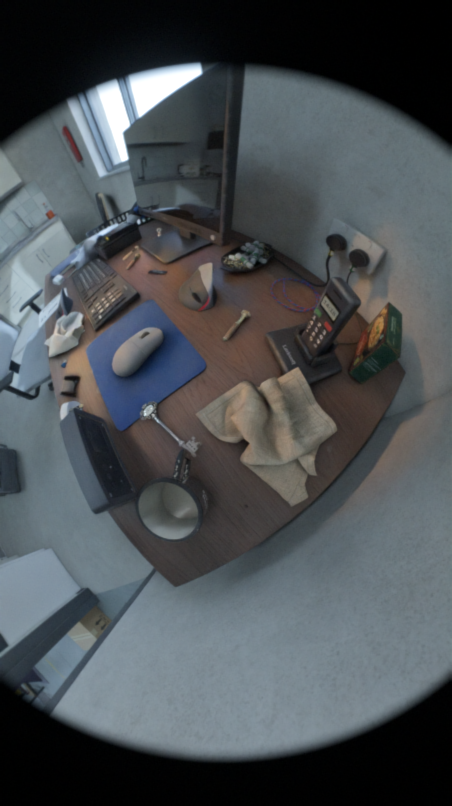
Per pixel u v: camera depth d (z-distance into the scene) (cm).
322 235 27.1
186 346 34.8
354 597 11.3
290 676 5.2
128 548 91.0
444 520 9.1
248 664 8.5
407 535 13.0
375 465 36.2
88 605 64.1
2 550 75.3
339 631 8.0
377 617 6.6
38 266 97.0
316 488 29.4
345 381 33.1
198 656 11.8
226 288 38.3
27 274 92.3
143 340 31.7
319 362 29.9
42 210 60.3
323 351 28.5
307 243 32.6
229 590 30.6
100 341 36.3
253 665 8.1
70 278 45.8
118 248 44.3
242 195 29.4
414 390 33.3
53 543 87.7
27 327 138.9
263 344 34.9
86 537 91.3
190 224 29.1
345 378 33.3
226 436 30.2
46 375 67.6
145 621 25.8
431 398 28.2
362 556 17.2
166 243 43.1
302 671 5.2
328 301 19.9
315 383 33.2
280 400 27.7
